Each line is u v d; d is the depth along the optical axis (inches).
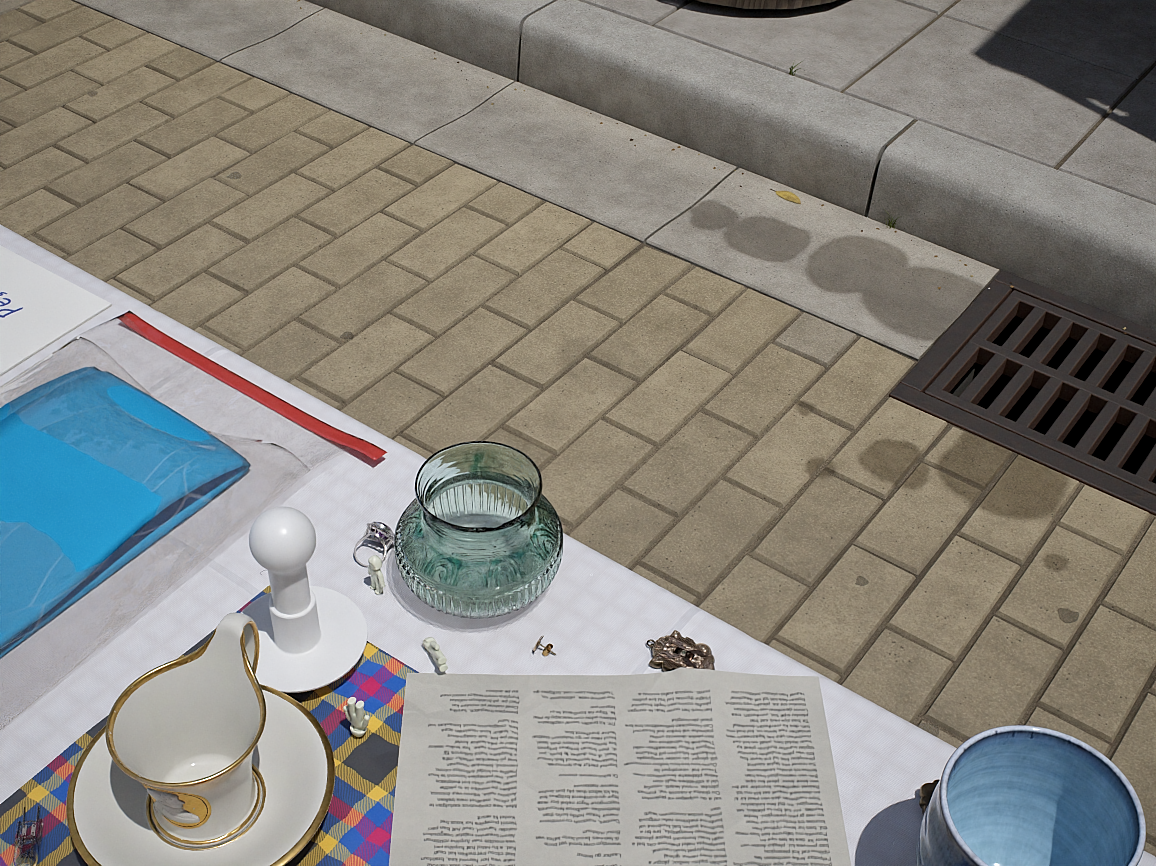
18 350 37.49
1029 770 25.78
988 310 89.95
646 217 96.66
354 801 27.62
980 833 26.59
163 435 34.34
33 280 39.78
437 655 29.85
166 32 114.68
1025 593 72.32
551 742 28.82
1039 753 25.39
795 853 27.09
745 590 72.01
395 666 30.16
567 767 28.38
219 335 86.33
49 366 37.19
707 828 27.46
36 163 99.82
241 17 117.45
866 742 29.08
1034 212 90.37
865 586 72.40
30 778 27.92
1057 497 77.55
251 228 94.45
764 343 86.97
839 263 93.68
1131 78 103.39
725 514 75.93
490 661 30.38
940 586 72.55
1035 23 109.56
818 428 81.21
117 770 27.34
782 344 86.84
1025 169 93.47
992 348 87.17
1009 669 68.65
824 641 69.68
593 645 30.79
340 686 29.72
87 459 33.32
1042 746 25.21
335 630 30.11
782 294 90.53
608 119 106.08
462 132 104.41
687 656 30.27
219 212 95.92
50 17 116.22
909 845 27.32
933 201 94.05
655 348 86.17
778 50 104.82
